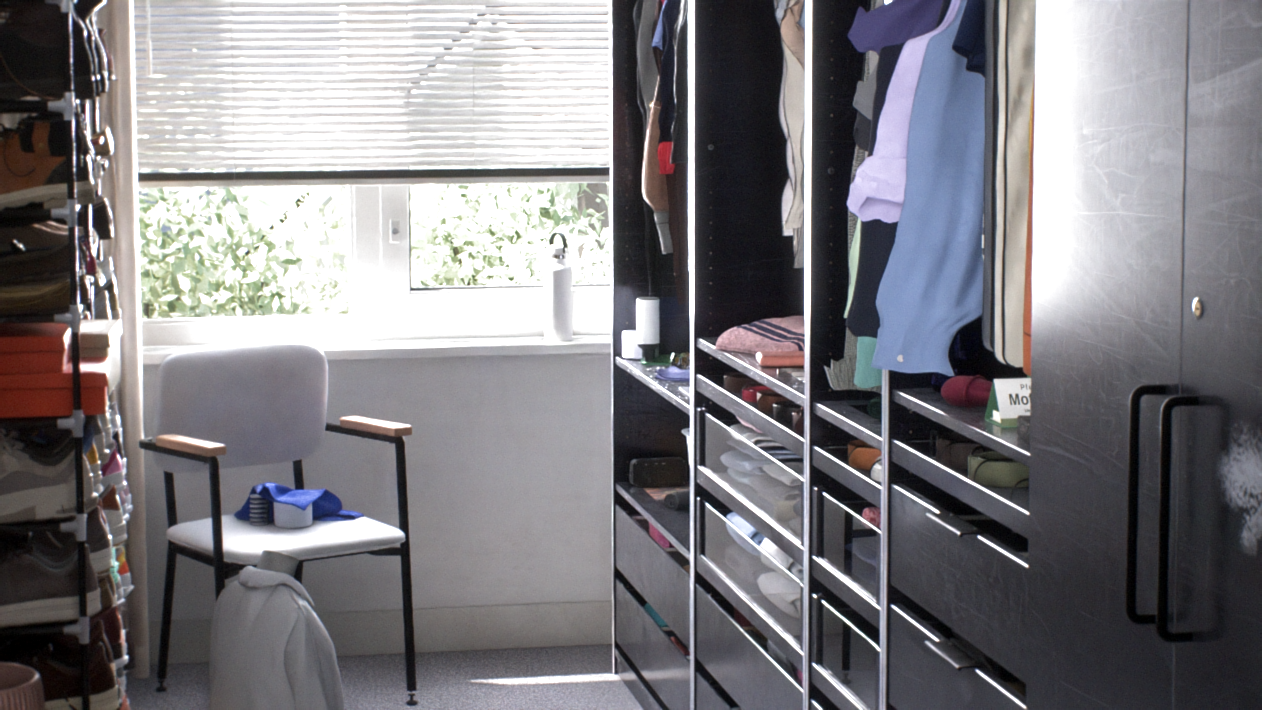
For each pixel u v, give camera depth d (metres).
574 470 6.954
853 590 4.361
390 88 6.704
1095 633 3.163
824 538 4.602
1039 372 3.341
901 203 3.957
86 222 5.018
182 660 6.812
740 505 5.193
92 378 4.153
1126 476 3.049
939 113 3.889
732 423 5.596
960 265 3.915
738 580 5.431
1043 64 3.297
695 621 5.659
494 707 6.356
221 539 6.059
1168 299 2.910
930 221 3.919
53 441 4.334
